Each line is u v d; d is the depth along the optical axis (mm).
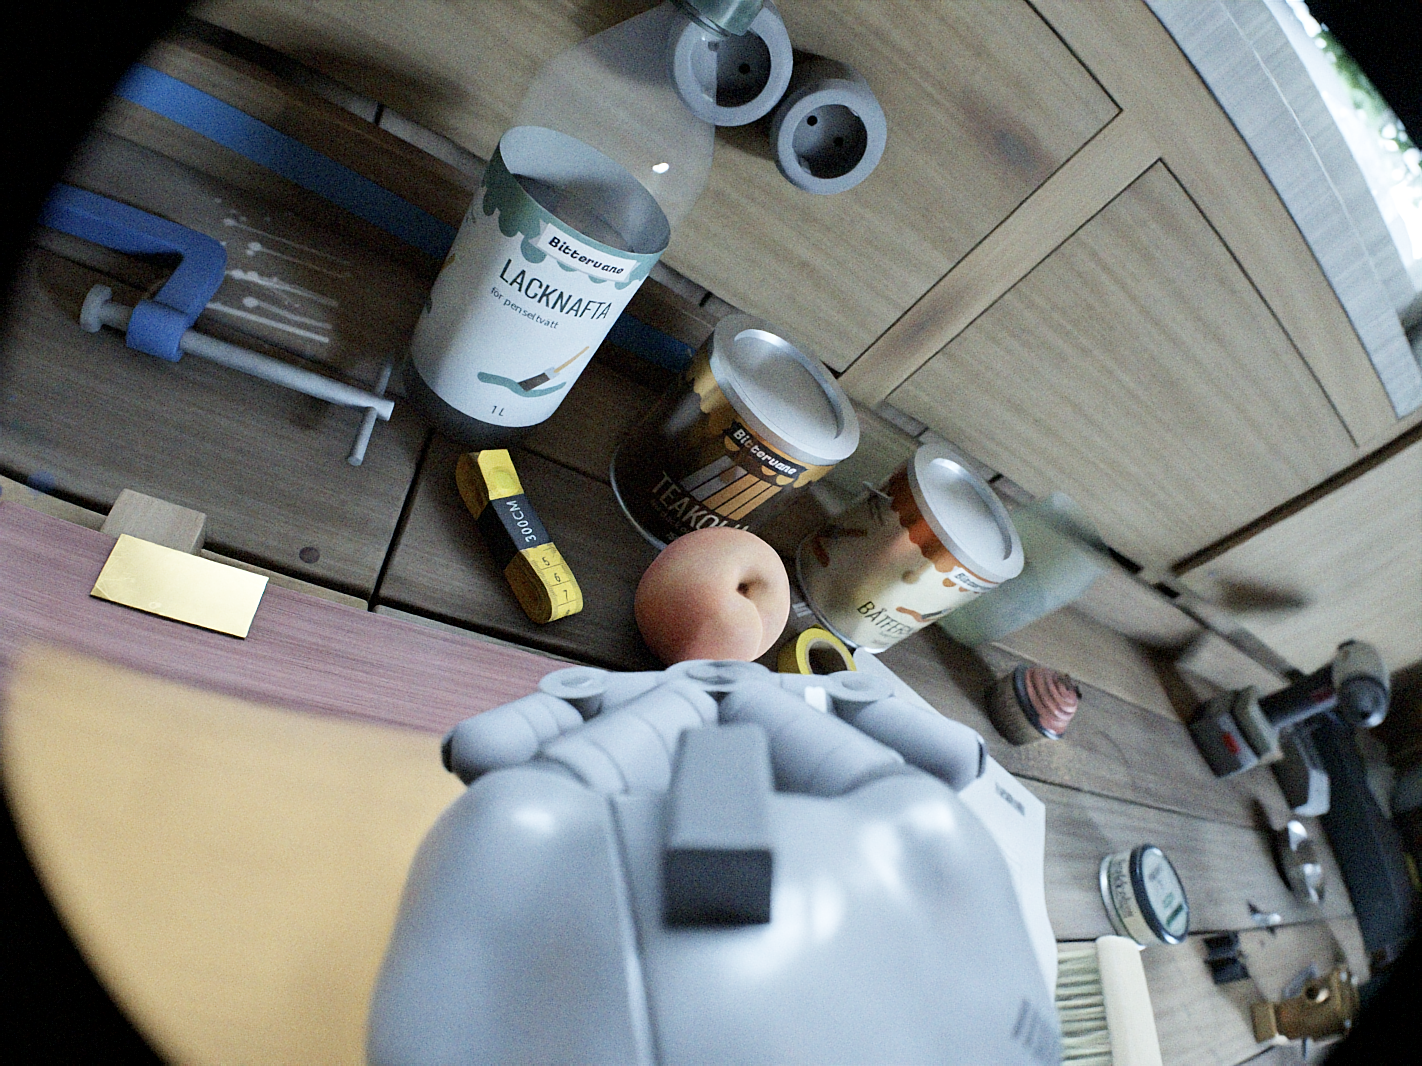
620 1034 73
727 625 319
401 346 370
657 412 384
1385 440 583
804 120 345
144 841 167
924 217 414
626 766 140
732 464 355
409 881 106
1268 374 519
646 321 444
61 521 193
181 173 331
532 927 93
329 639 232
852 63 342
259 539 268
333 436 315
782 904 86
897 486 423
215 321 309
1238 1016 535
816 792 137
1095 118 364
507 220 269
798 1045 73
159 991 149
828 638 431
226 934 168
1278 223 412
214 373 291
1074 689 515
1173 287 455
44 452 226
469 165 420
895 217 414
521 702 163
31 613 174
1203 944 559
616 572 379
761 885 82
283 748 204
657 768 146
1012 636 631
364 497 309
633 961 79
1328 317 472
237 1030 157
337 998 177
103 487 237
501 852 101
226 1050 152
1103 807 571
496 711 158
